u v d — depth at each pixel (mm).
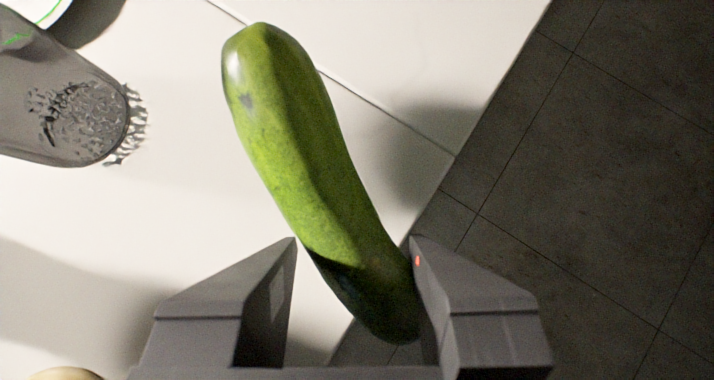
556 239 1184
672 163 1222
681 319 1153
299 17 292
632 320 1151
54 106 272
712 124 1242
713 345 1143
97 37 289
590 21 1290
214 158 276
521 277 1167
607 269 1172
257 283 131
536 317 111
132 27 290
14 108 280
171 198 272
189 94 283
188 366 101
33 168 274
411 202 273
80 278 263
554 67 1265
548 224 1191
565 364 1131
